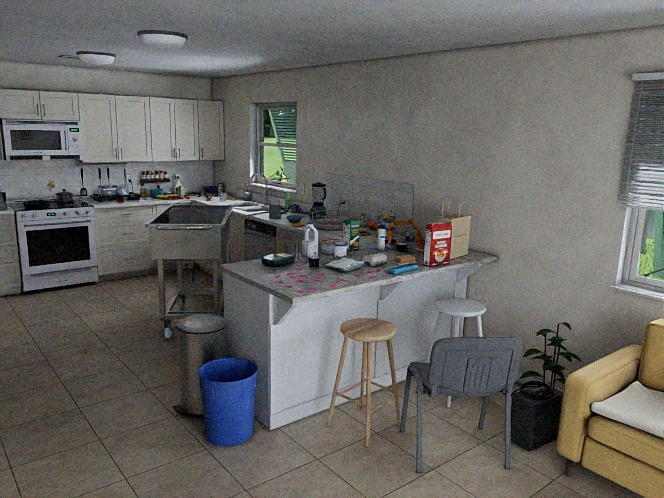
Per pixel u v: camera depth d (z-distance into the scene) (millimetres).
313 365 3499
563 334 3767
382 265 3724
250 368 3344
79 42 4368
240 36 3860
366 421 3198
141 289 6133
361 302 3663
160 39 3725
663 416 2730
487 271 4200
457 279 4267
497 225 4081
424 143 4543
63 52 5035
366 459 3091
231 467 2985
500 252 4088
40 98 5829
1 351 4395
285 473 2946
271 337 3234
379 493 2805
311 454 3124
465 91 4163
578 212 3582
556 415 3345
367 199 5170
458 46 4044
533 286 3905
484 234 4181
